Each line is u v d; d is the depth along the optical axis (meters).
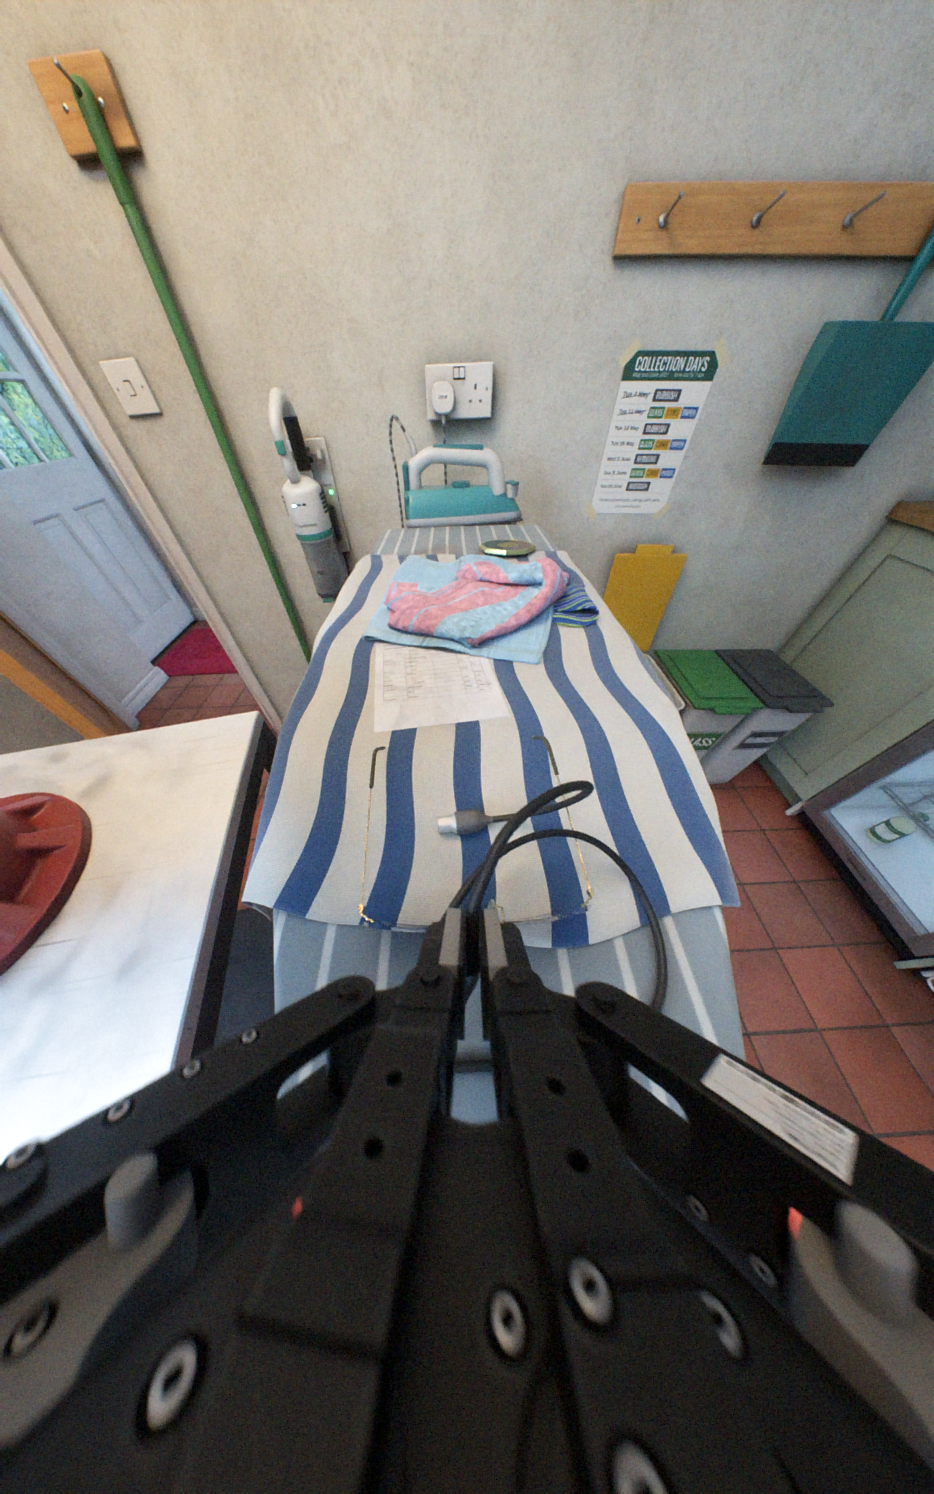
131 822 0.273
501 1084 0.065
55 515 1.473
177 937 0.212
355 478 0.787
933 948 0.757
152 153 0.446
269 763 0.402
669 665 1.035
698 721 0.964
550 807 0.203
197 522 0.854
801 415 0.633
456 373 0.619
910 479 0.754
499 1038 0.059
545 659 0.354
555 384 0.653
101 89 0.400
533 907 0.190
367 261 0.530
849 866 0.950
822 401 0.614
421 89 0.413
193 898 0.230
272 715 1.431
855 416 0.629
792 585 0.976
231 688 1.802
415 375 0.645
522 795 0.242
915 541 0.774
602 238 0.509
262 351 0.613
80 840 0.252
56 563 1.319
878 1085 0.692
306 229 0.503
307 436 0.721
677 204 0.473
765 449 0.724
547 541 0.624
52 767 0.319
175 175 0.461
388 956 0.177
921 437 0.691
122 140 0.429
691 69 0.399
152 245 0.510
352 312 0.576
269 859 0.212
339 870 0.209
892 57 0.386
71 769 0.317
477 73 0.405
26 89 0.404
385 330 0.595
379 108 0.424
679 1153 0.051
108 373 0.622
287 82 0.408
